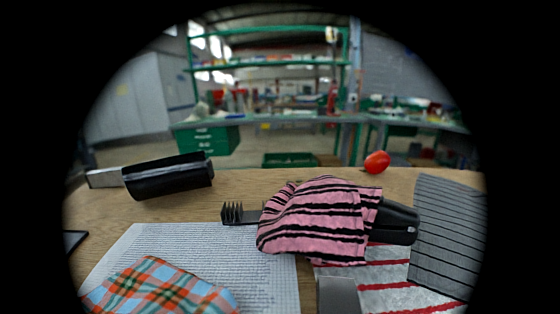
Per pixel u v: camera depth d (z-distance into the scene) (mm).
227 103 7396
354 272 223
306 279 222
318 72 25364
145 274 211
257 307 194
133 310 163
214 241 284
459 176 478
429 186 419
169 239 290
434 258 230
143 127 5106
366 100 5883
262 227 249
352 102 2031
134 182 340
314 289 211
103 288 186
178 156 366
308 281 220
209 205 376
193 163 375
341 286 179
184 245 278
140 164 341
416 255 237
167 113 4945
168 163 358
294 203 240
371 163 457
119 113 4832
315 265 235
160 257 258
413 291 195
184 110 5927
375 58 1799
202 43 14889
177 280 217
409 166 2033
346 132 2224
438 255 234
